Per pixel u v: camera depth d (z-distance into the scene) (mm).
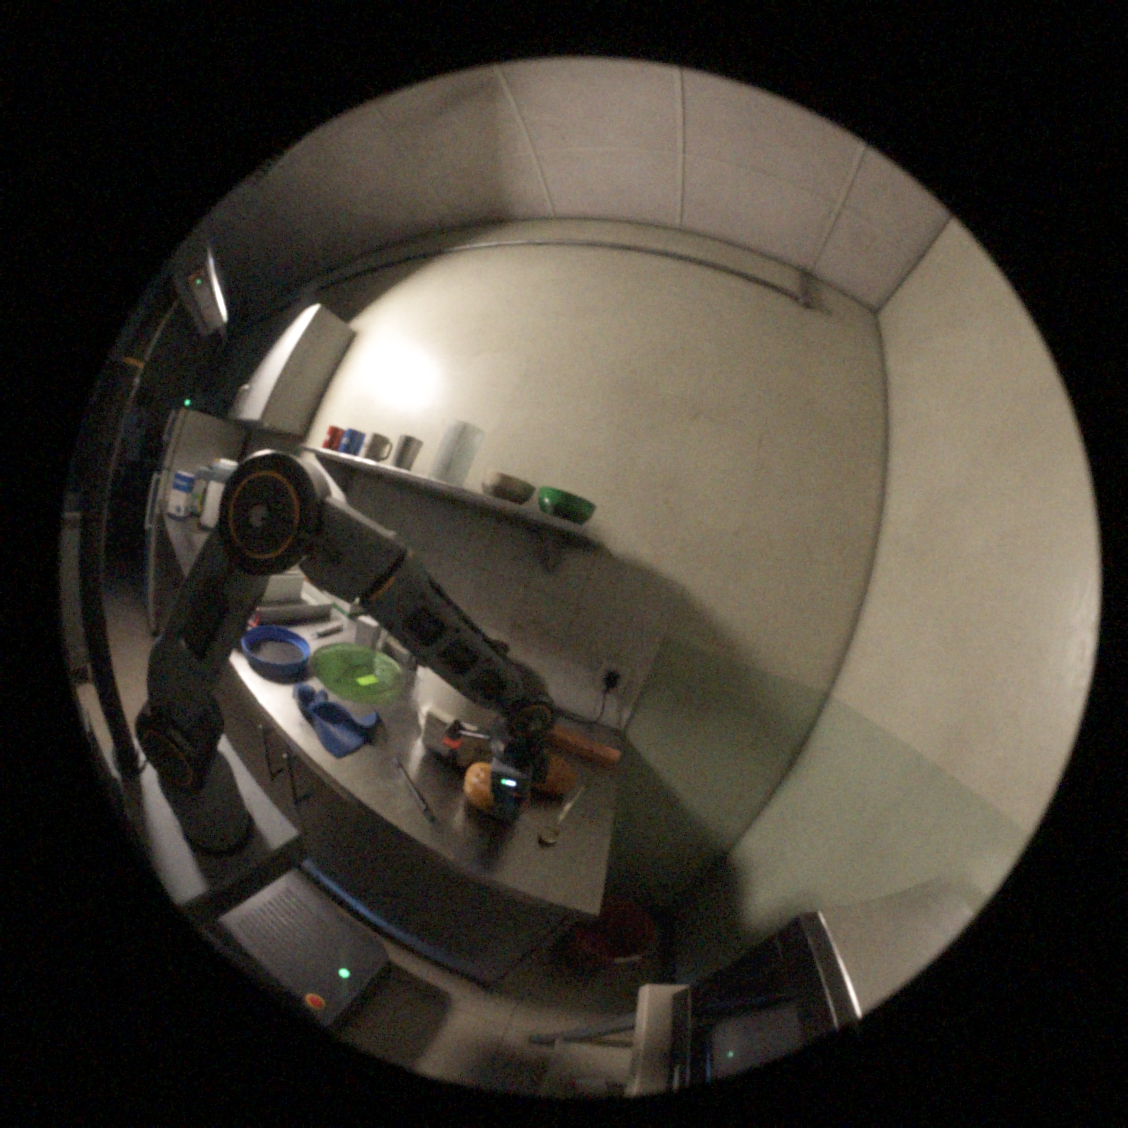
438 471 974
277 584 702
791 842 585
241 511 146
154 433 1396
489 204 816
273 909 218
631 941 653
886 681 554
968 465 345
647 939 607
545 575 916
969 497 351
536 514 672
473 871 302
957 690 306
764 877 578
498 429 940
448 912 364
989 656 240
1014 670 162
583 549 903
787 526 810
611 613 888
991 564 274
